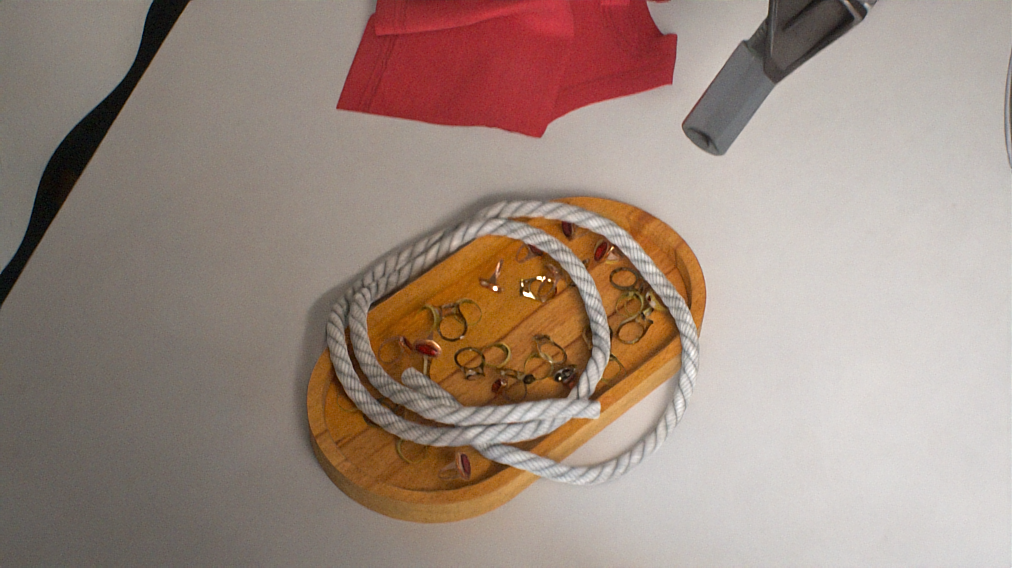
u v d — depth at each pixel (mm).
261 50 1445
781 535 1196
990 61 1472
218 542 1176
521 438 1194
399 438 1220
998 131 1425
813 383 1271
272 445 1223
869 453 1238
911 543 1196
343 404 1234
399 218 1346
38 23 1284
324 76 1430
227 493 1199
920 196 1380
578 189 1370
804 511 1208
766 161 1394
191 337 1274
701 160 1392
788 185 1381
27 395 1238
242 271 1311
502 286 1300
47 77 1324
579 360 1264
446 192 1363
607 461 1226
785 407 1258
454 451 1216
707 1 1499
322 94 1418
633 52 1455
